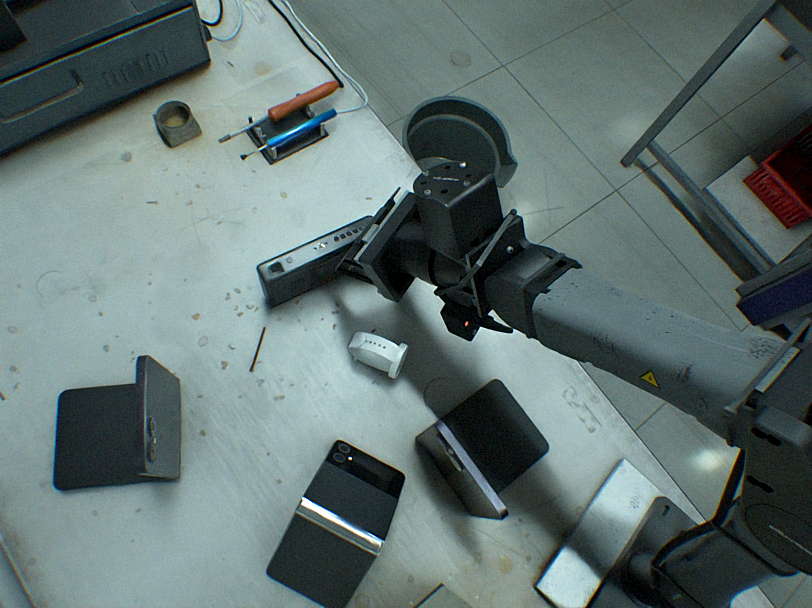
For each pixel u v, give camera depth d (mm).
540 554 632
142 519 584
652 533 640
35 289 650
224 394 642
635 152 1739
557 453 677
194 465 611
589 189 1762
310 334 682
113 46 659
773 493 296
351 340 647
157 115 727
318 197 749
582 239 1692
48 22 629
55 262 665
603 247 1694
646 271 1687
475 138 1571
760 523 321
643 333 356
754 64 2093
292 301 693
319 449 637
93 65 662
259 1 853
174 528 586
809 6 1160
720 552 410
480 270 470
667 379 340
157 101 764
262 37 829
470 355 704
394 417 663
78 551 565
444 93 1809
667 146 1877
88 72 666
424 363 691
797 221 1587
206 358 653
